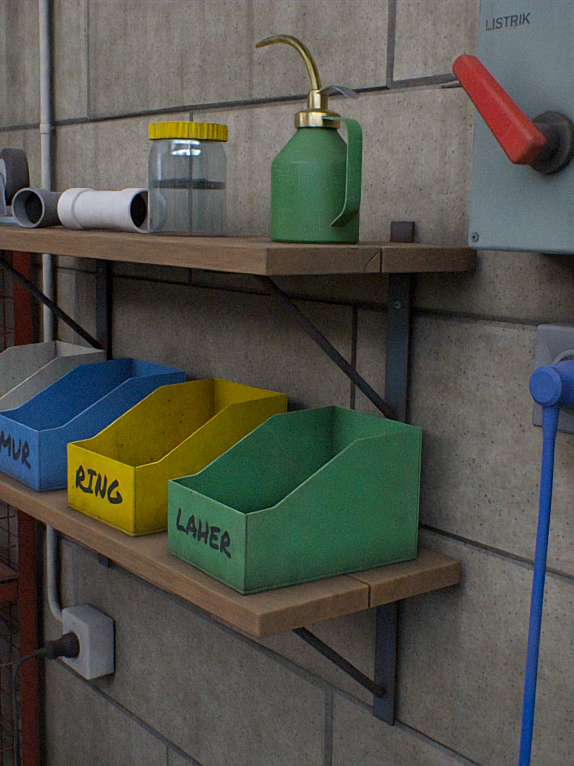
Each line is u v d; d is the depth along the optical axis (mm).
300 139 910
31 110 1657
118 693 1593
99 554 1581
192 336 1352
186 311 1358
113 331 1513
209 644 1379
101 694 1637
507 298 943
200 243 879
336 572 948
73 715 1717
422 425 1041
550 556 931
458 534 1015
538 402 820
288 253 824
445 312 1008
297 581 925
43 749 1822
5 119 1735
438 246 925
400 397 1049
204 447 1085
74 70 1537
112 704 1607
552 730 943
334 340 1134
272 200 927
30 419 1326
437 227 1003
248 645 1308
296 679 1238
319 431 1080
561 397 809
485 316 969
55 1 1566
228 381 1223
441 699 1050
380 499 964
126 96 1428
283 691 1259
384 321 1072
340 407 1078
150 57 1373
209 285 1316
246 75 1216
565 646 925
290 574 919
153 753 1518
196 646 1405
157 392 1198
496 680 991
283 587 918
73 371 1351
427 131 1003
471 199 848
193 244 887
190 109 1318
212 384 1244
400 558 988
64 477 1219
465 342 988
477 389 981
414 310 1041
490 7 817
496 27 813
